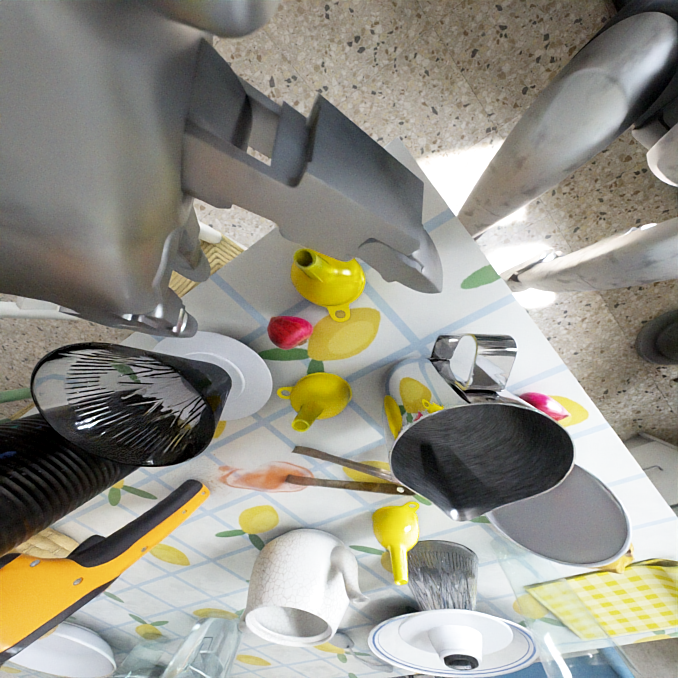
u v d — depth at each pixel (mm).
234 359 185
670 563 259
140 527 199
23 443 133
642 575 270
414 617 216
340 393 188
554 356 188
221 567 328
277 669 437
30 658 447
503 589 303
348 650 392
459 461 145
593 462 223
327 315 188
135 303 58
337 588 227
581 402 201
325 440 234
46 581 147
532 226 773
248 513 282
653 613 294
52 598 144
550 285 412
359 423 224
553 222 765
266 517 283
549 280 400
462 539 274
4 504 114
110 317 79
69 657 456
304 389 182
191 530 302
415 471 126
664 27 150
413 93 675
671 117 175
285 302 187
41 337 1048
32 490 124
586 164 707
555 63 634
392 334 190
